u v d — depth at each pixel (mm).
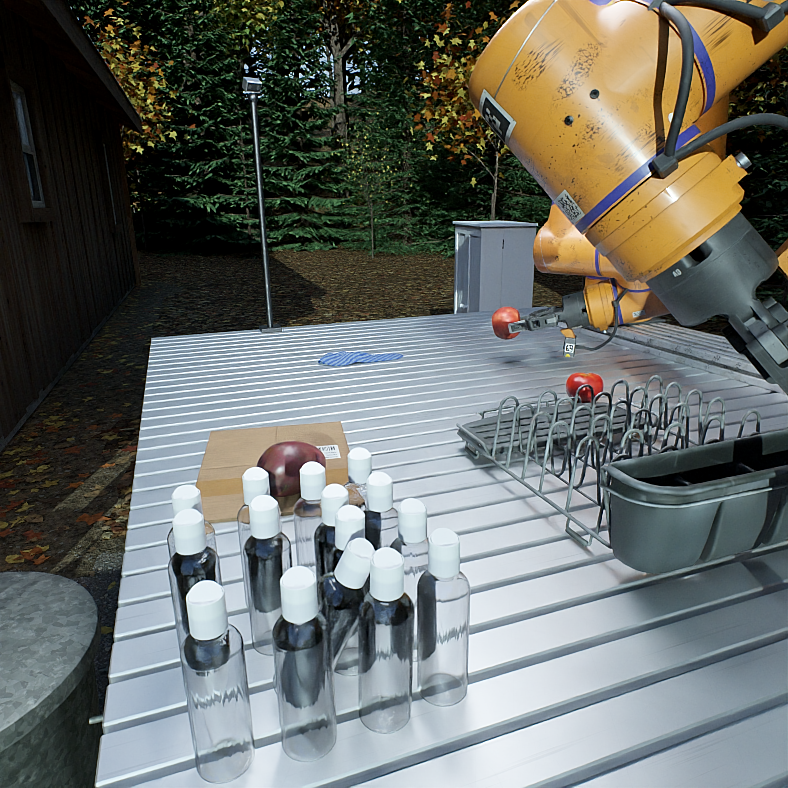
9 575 1021
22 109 3937
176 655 485
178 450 896
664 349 1382
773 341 368
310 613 366
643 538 536
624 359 1376
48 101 4718
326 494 474
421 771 383
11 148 3500
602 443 849
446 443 915
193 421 1018
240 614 533
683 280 407
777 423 968
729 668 463
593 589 560
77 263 5155
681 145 383
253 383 1234
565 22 385
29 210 3614
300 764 389
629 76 381
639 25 381
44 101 4585
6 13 3816
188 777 381
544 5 386
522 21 388
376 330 1737
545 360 1378
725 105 1243
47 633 869
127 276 8293
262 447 892
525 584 569
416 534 447
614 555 575
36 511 2347
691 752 393
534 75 393
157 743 405
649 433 737
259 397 1145
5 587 977
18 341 3360
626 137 384
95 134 6777
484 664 471
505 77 403
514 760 389
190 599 350
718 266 394
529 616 534
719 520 545
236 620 525
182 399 1135
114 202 7578
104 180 6931
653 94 385
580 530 661
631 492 528
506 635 502
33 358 3606
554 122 398
